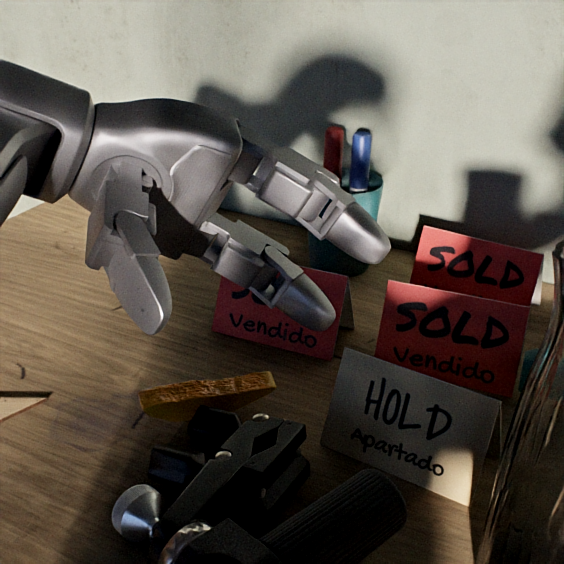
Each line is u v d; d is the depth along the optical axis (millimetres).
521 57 703
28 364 628
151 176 405
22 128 353
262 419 505
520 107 721
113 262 360
